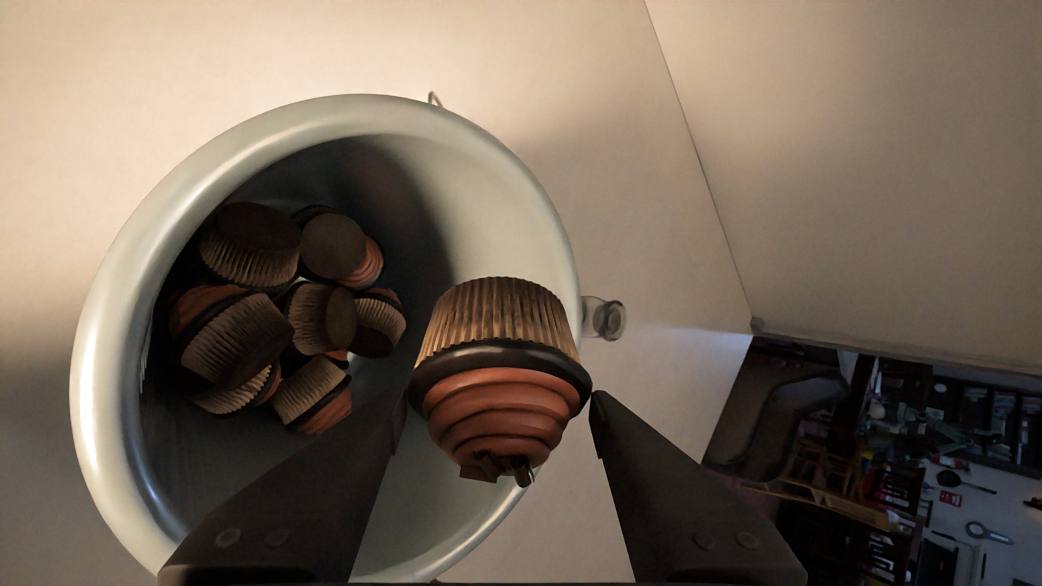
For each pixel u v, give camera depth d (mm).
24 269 326
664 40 851
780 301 1220
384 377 467
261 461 334
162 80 370
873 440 3253
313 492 103
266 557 86
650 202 893
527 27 633
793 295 1176
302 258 353
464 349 140
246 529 92
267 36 418
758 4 722
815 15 692
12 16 309
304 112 202
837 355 2169
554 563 796
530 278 358
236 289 284
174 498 194
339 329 378
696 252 1048
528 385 142
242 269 299
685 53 848
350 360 502
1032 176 693
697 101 909
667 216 943
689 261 1029
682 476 116
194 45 382
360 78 482
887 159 794
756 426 1838
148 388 226
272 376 334
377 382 466
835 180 877
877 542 3979
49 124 327
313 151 234
